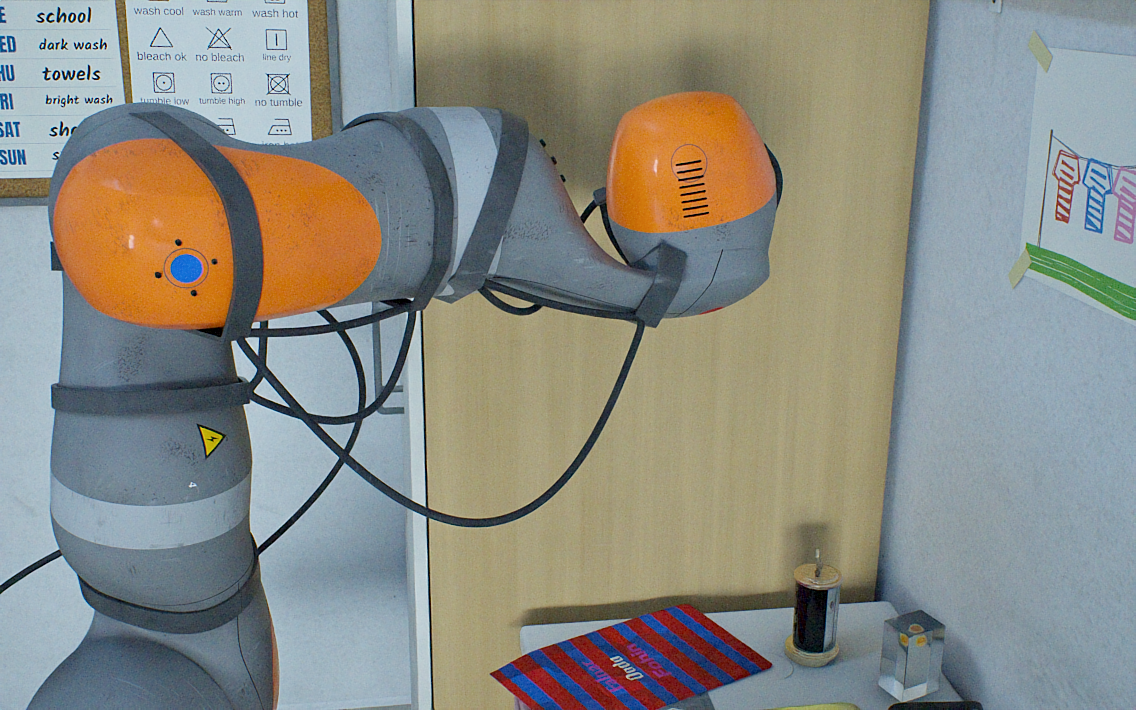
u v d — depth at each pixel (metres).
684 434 1.507
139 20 2.226
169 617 0.943
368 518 2.591
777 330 1.484
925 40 1.403
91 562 0.889
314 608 2.635
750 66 1.384
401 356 0.919
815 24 1.380
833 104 1.410
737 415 1.510
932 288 1.444
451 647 1.549
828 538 1.580
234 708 0.984
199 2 2.231
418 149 0.872
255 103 2.297
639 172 0.963
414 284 0.901
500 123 0.918
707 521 1.548
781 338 1.488
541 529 1.518
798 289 1.472
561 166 1.387
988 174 1.301
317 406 2.502
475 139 0.900
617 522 1.530
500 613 1.545
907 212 1.463
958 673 1.414
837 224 1.455
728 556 1.567
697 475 1.527
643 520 1.535
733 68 1.382
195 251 0.772
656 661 1.427
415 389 1.443
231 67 2.272
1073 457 1.159
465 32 1.328
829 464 1.548
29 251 2.330
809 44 1.386
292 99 2.305
